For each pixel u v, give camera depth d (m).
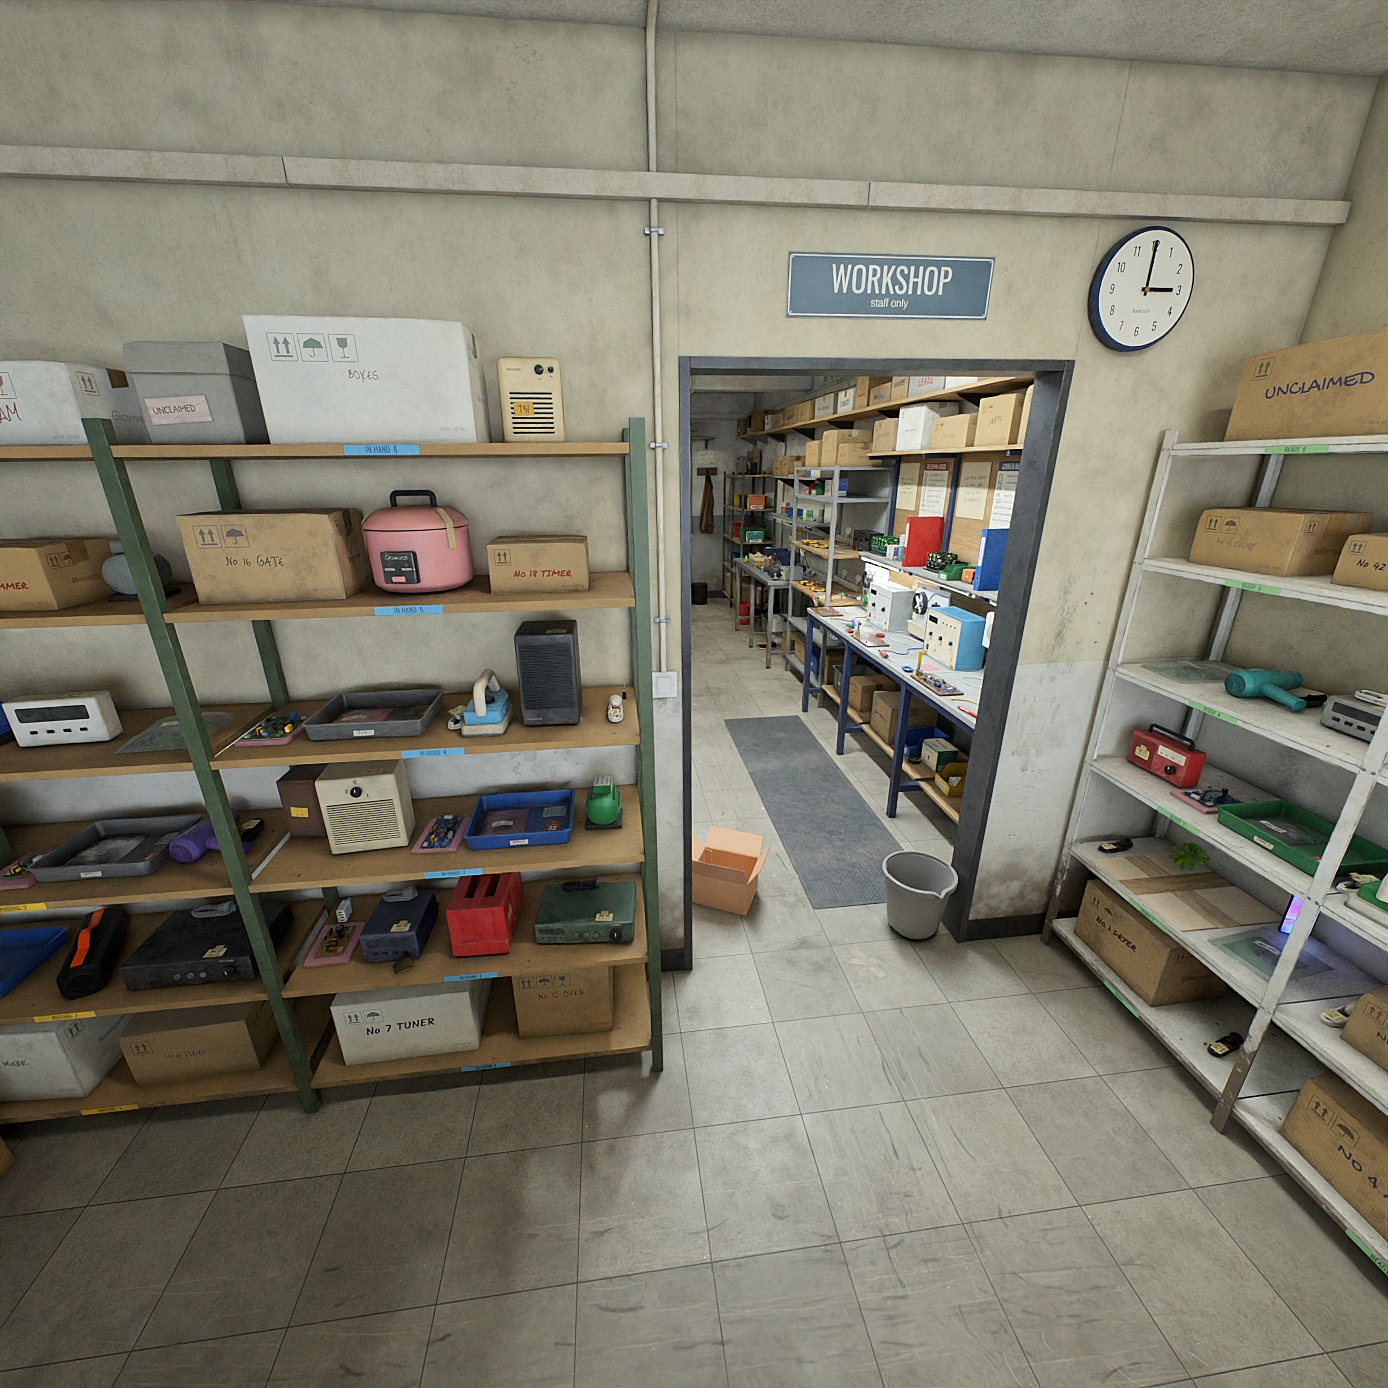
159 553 1.662
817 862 3.024
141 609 1.372
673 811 2.136
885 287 1.645
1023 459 1.965
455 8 1.341
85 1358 1.357
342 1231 1.579
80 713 1.522
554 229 1.516
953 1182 1.673
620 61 1.420
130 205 1.405
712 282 1.596
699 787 3.750
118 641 1.727
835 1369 1.329
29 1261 1.525
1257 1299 1.433
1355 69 1.582
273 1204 1.639
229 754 1.491
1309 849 1.682
